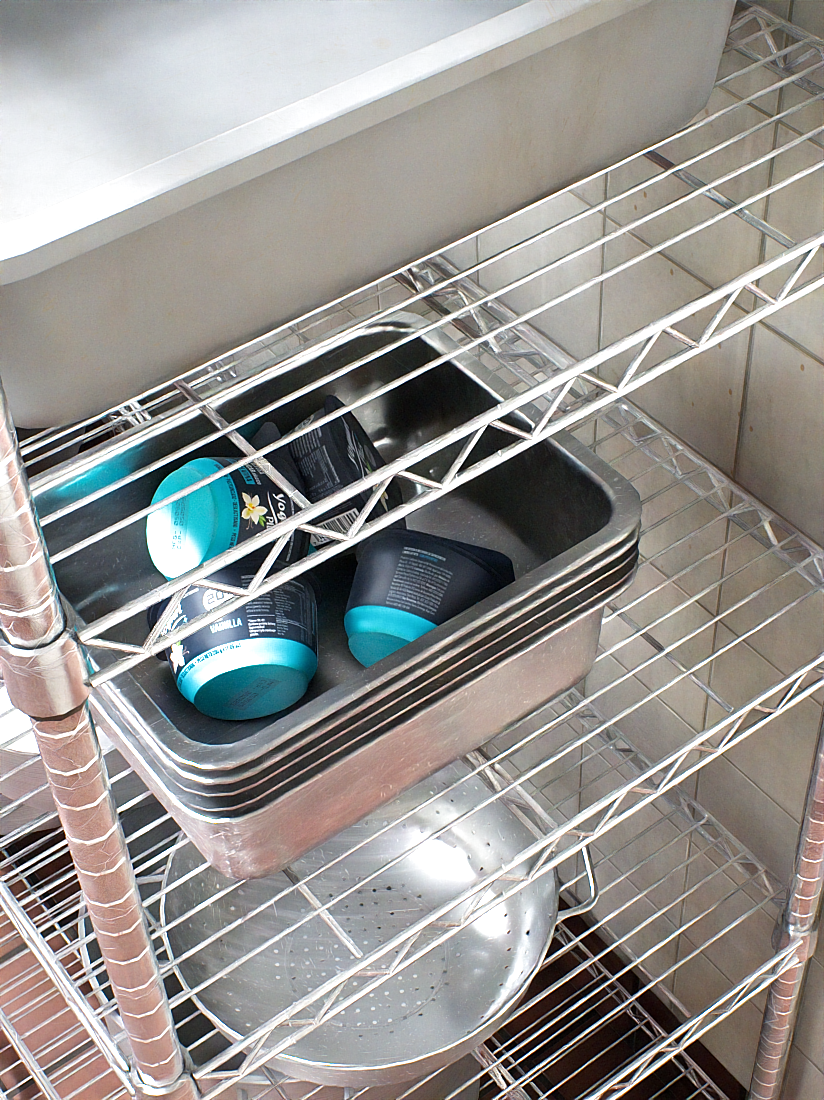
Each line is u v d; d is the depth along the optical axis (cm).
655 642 117.9
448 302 143.5
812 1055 164.4
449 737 107.6
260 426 116.5
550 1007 204.0
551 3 78.7
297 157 73.2
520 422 111.3
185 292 77.5
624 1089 139.6
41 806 152.1
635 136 90.5
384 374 120.3
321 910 104.3
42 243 67.9
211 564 73.9
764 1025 157.7
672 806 158.1
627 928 185.5
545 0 78.9
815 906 143.6
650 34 85.9
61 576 112.7
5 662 71.6
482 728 109.5
